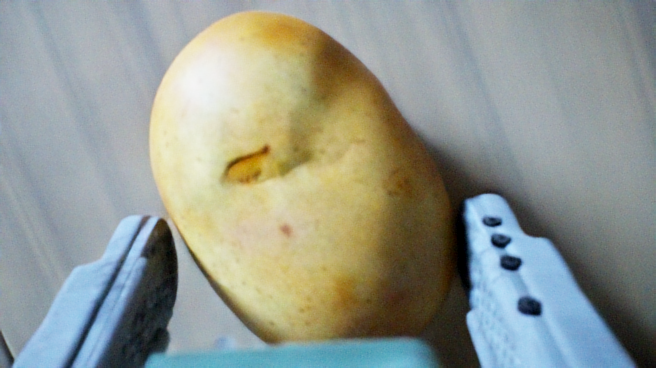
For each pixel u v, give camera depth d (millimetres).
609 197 191
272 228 130
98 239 192
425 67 185
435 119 188
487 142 189
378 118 137
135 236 138
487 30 184
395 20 183
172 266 154
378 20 183
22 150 188
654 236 193
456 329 197
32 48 184
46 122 187
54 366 99
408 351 56
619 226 193
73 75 185
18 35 183
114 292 119
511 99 187
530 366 96
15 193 190
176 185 137
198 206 135
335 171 129
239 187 130
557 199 191
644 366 199
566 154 189
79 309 114
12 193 190
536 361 96
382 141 134
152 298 137
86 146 188
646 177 191
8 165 189
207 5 182
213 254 139
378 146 133
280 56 131
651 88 187
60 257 193
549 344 98
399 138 138
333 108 133
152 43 184
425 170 141
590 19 184
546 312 104
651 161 190
